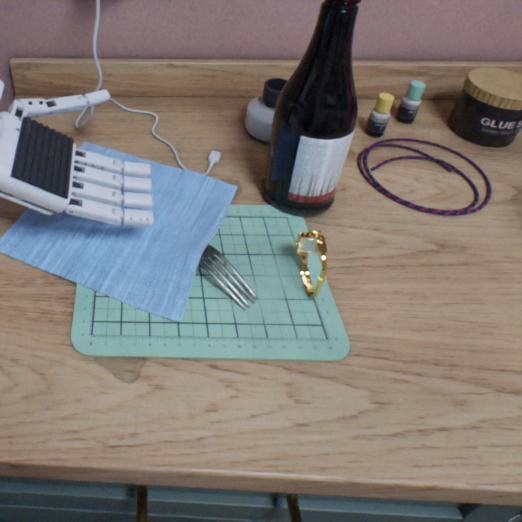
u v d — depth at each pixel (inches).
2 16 27.23
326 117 18.12
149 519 18.60
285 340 16.34
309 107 18.24
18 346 16.49
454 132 25.58
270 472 13.37
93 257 19.26
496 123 23.72
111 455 13.79
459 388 15.06
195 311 17.29
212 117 27.20
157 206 21.33
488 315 17.04
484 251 19.29
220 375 15.55
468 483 13.07
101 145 25.36
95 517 18.82
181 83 28.42
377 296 17.75
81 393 15.19
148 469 13.52
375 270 18.67
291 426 14.30
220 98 28.76
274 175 20.70
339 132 18.40
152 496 17.46
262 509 17.28
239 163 23.95
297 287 18.00
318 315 17.06
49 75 28.60
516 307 17.27
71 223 20.82
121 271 18.69
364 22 26.26
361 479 13.20
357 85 27.85
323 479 13.24
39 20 27.25
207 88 28.52
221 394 15.07
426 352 16.01
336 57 17.52
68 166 17.98
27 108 18.99
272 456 13.68
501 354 15.90
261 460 13.61
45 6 26.73
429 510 16.96
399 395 14.94
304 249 18.21
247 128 25.67
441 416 14.43
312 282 18.17
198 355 15.98
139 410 14.75
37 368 15.86
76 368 15.84
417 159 23.90
